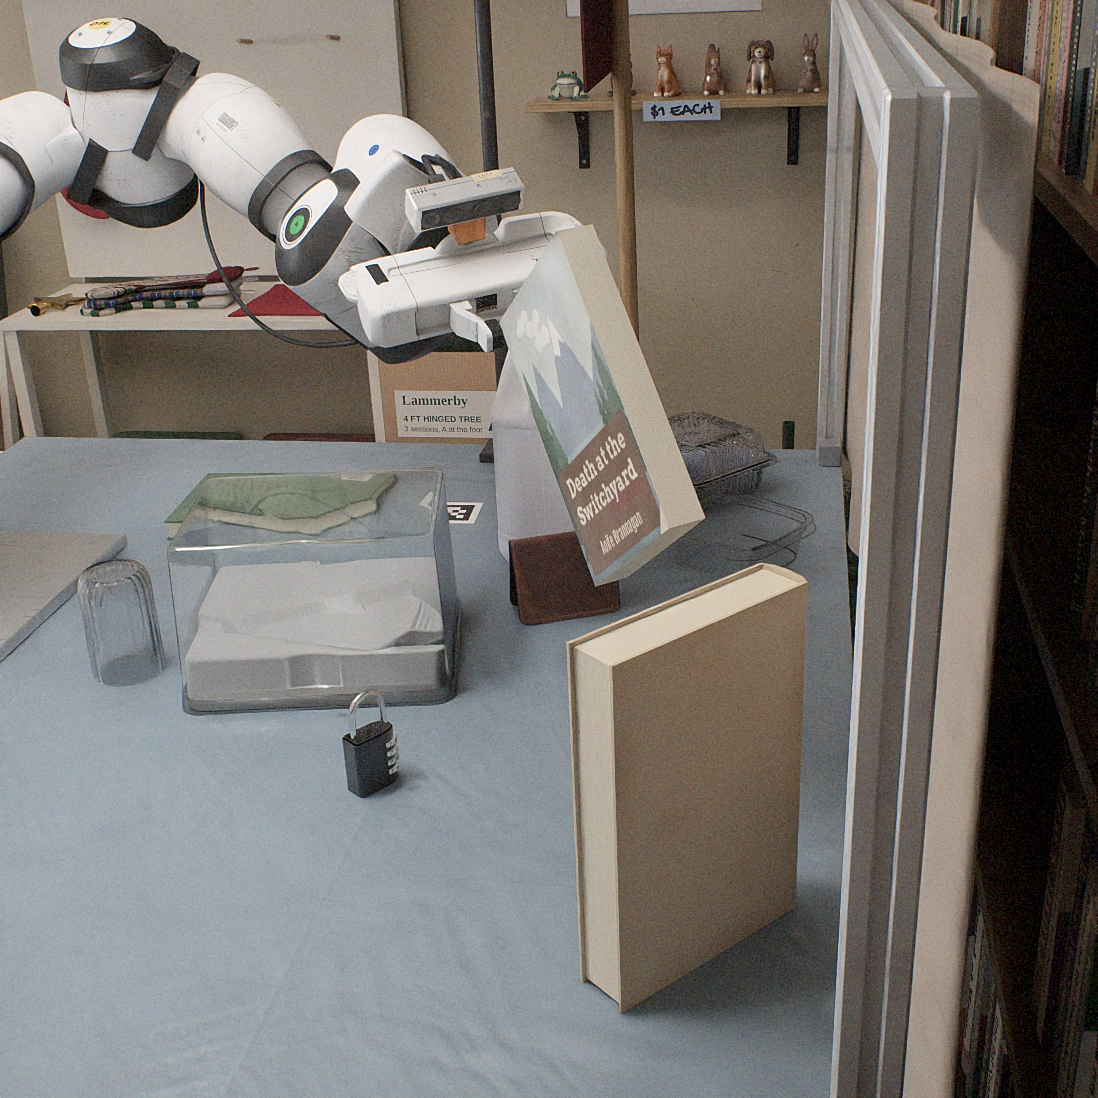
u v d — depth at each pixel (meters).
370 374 2.996
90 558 1.497
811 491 1.622
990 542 0.540
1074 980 0.908
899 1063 0.607
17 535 1.565
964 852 0.594
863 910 0.578
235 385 3.504
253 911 0.959
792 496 1.611
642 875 0.826
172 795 1.095
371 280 1.075
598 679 0.775
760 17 2.963
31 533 1.569
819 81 2.921
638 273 3.227
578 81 2.994
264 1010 0.869
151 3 3.078
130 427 3.599
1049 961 0.967
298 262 1.187
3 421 3.386
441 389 2.867
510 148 3.159
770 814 0.889
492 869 0.991
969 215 0.460
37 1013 0.874
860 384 1.396
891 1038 0.602
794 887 0.931
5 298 3.380
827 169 1.583
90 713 1.219
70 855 1.027
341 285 1.098
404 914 0.949
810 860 0.985
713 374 3.295
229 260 3.291
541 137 3.138
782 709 0.864
